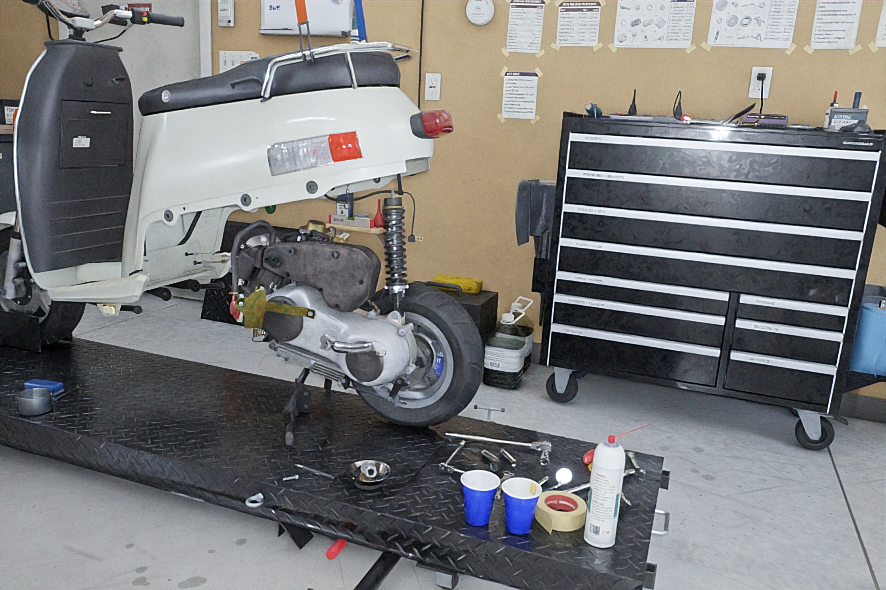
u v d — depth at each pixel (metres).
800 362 2.409
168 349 3.176
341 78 1.813
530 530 1.584
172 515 1.898
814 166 2.297
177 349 3.183
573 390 2.796
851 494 2.232
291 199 1.853
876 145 2.226
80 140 2.237
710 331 2.516
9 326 2.507
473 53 3.088
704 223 2.421
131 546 1.756
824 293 2.363
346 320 1.901
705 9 2.740
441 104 3.185
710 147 2.366
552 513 1.589
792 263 2.374
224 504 1.778
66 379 2.275
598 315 2.645
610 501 1.507
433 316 1.933
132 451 1.854
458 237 3.287
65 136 2.182
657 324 2.576
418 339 1.997
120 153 2.403
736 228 2.417
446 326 1.924
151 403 2.135
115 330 3.394
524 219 2.809
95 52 2.211
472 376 1.943
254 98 1.983
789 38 2.662
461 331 1.921
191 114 1.951
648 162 2.472
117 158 2.396
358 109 1.788
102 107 2.282
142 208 2.029
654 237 2.517
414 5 3.135
